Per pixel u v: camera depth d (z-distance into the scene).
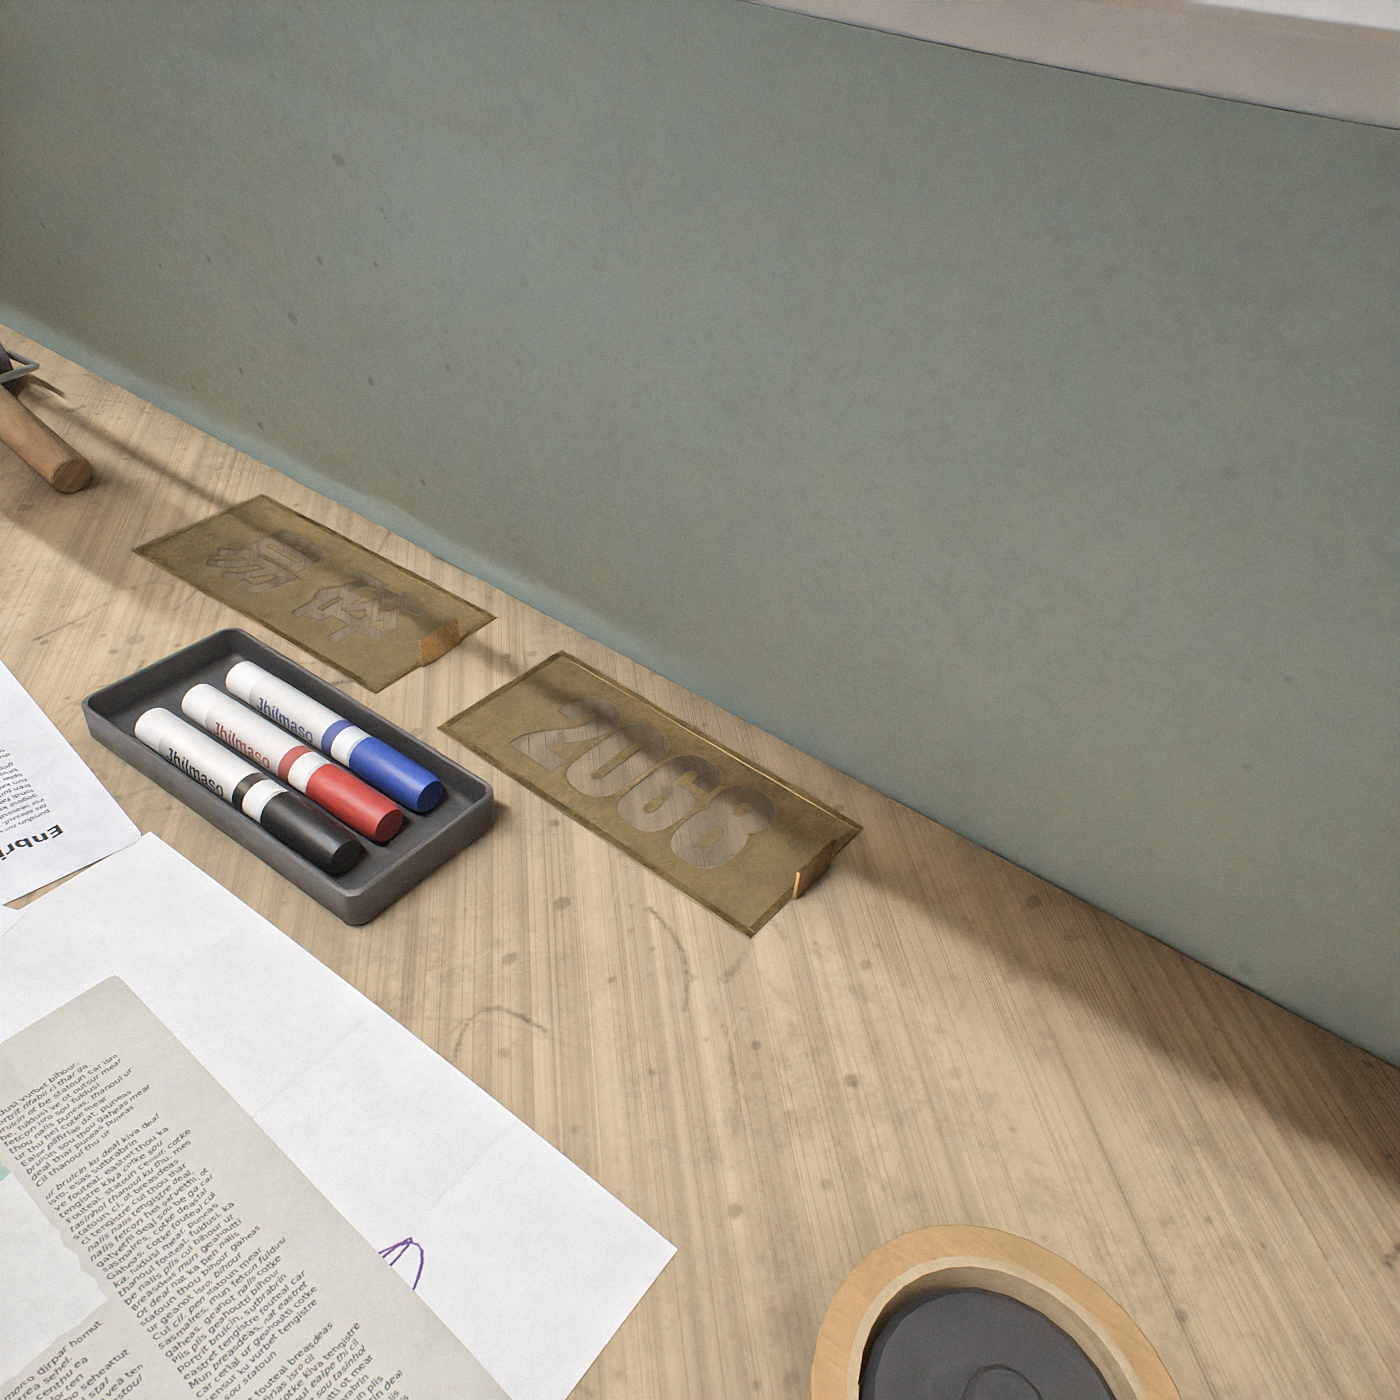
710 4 0.458
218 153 0.680
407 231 0.616
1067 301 0.427
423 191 0.596
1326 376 0.390
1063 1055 0.482
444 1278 0.400
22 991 0.475
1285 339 0.392
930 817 0.586
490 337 0.616
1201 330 0.405
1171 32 0.373
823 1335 0.346
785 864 0.549
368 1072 0.455
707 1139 0.443
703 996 0.491
